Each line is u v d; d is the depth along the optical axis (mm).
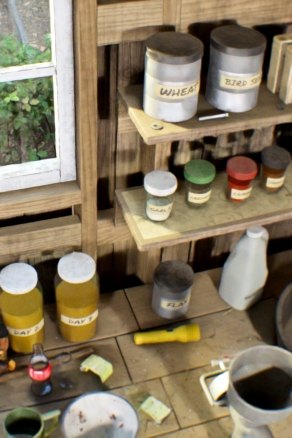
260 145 1629
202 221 1364
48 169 1462
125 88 1307
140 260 1709
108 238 1560
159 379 1423
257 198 1421
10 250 1507
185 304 1563
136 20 1239
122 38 1255
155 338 1498
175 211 1396
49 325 1579
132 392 1395
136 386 1409
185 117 1194
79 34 1228
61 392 1404
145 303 1629
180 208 1404
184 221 1367
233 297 1576
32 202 1438
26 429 1310
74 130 1408
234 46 1148
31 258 1663
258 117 1198
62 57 1299
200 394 1377
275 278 1675
